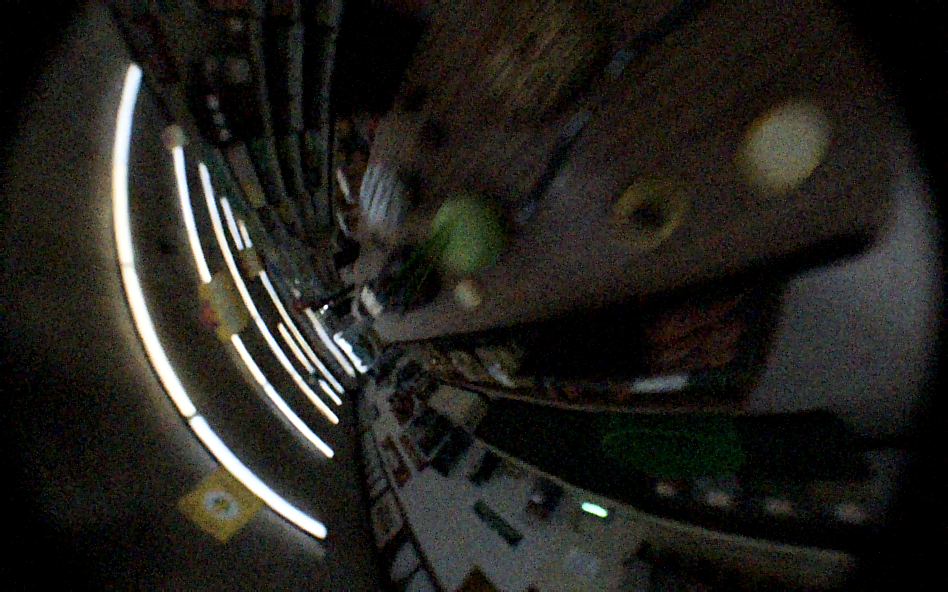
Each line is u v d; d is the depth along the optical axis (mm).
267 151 1292
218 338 2016
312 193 2485
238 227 6534
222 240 3787
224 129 722
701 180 67
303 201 2474
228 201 1481
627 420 504
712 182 61
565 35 51
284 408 2759
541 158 145
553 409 2066
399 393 6199
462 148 186
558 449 1477
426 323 555
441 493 2122
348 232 910
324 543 950
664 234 99
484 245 187
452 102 154
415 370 5299
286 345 5806
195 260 2058
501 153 165
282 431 2242
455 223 186
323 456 2765
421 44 116
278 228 2482
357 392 10695
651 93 58
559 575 557
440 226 202
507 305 292
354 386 10729
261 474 1135
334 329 14408
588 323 192
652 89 56
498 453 1930
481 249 188
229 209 5787
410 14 79
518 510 1402
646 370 97
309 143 1623
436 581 810
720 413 254
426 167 234
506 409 2515
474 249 191
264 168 1434
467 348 844
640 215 105
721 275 81
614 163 108
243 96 709
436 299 429
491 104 136
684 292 108
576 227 163
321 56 780
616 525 708
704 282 94
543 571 644
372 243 493
